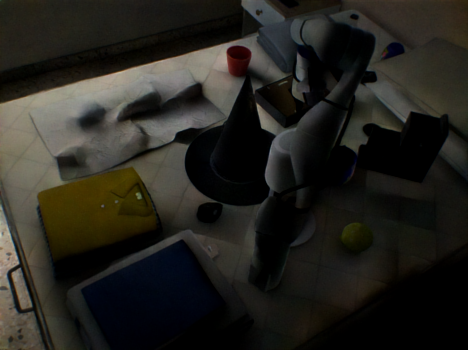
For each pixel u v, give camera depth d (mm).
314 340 1201
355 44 912
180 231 1375
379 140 1535
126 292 1078
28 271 1264
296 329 1197
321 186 1152
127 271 1115
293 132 1192
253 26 2845
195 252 1201
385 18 2278
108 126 1648
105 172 1508
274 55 1976
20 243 1321
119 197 1312
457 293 1943
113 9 2699
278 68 1966
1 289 1811
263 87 1786
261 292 1260
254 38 2109
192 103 1763
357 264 1342
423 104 1584
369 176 1580
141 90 1793
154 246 1208
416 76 1599
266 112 1767
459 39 1959
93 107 1668
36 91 2620
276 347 1164
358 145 1680
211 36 3129
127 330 1018
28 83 2662
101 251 1224
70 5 2548
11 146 1556
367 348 1713
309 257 1346
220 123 1707
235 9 3171
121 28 2813
